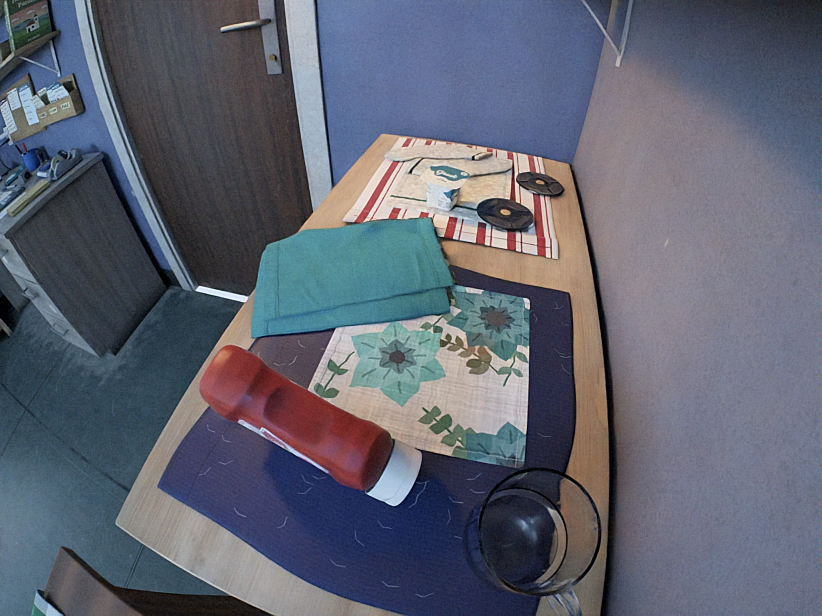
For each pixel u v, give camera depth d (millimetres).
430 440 308
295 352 369
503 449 302
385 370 356
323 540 251
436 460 298
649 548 203
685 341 237
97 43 671
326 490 278
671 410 236
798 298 122
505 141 740
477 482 284
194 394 332
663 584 169
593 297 430
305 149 881
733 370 173
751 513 121
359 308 399
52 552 723
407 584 230
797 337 120
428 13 567
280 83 770
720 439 169
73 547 762
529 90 638
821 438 88
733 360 174
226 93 812
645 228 340
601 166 517
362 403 331
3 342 1297
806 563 67
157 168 1067
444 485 283
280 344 375
